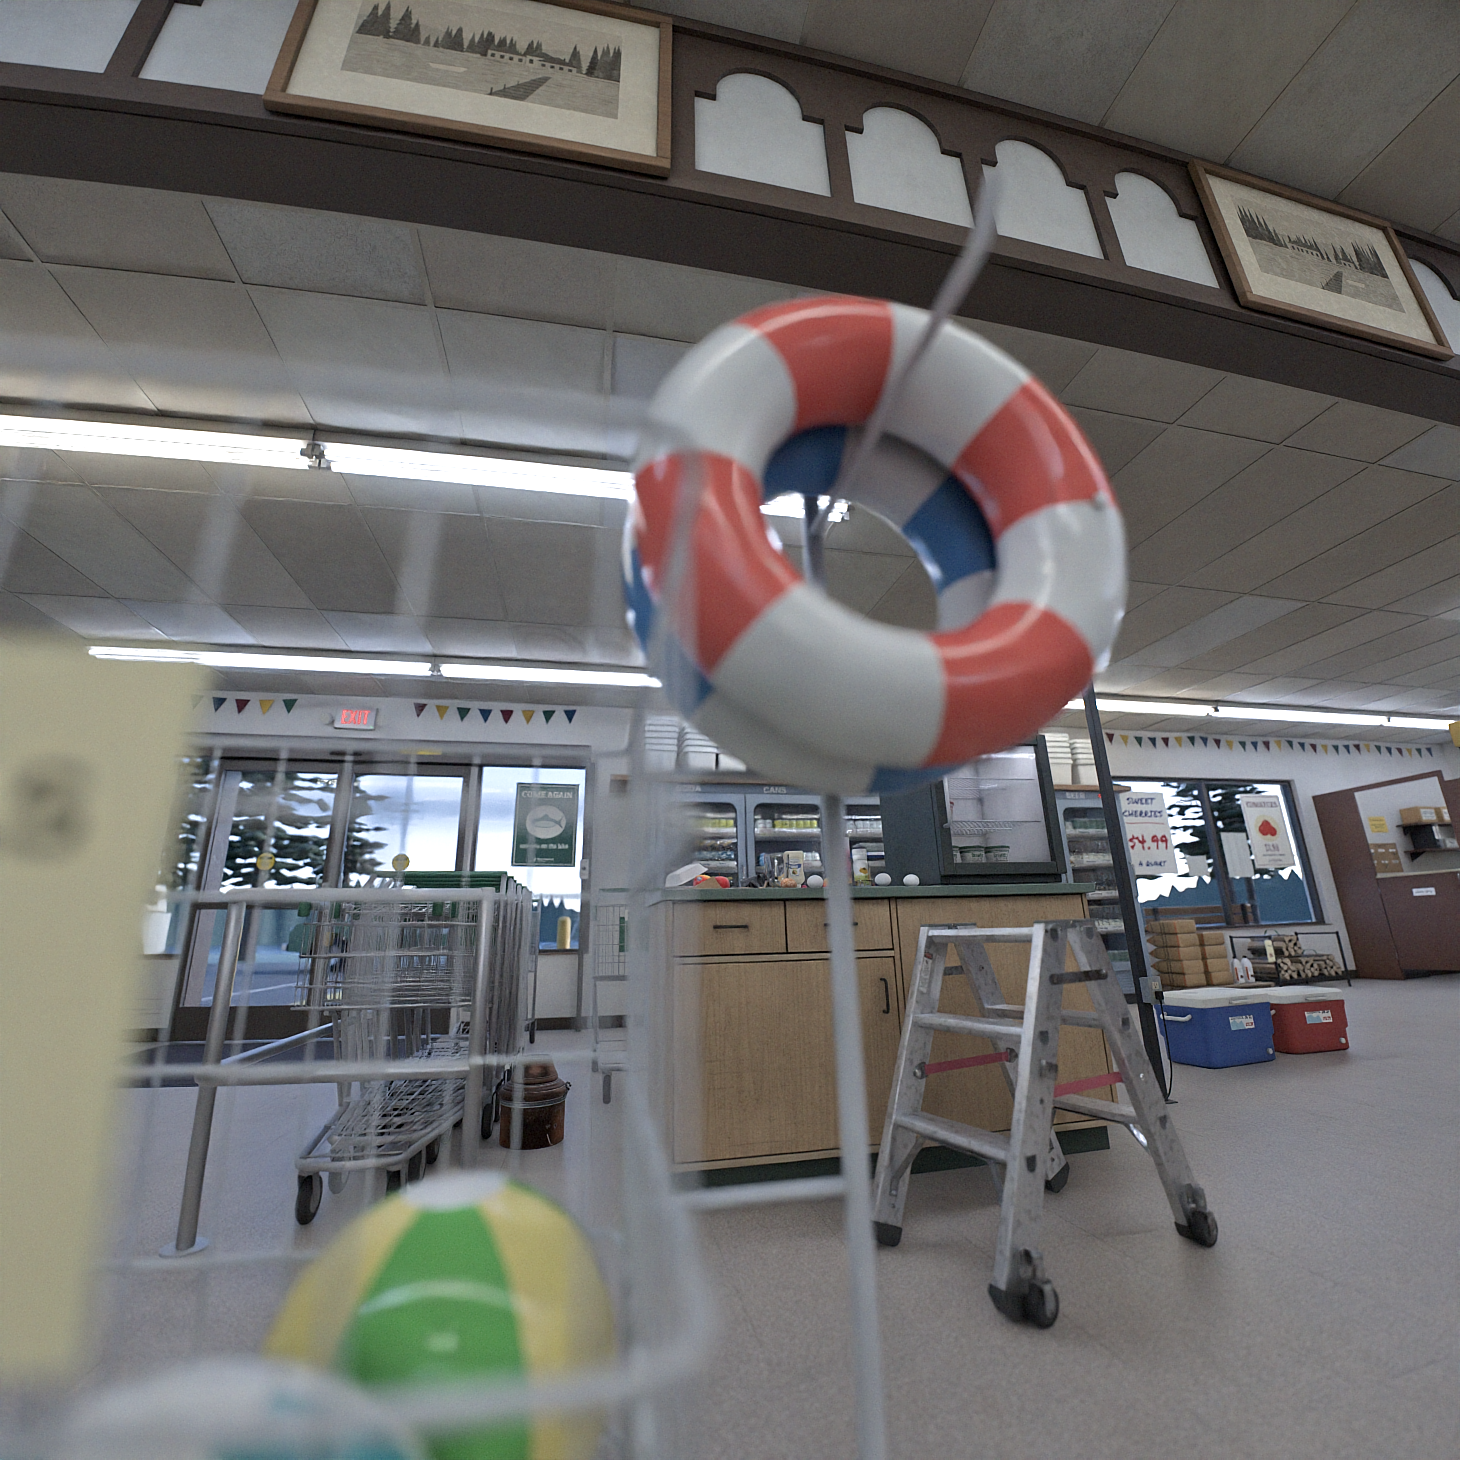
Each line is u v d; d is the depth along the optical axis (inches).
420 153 68.62
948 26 84.30
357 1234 18.76
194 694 8.12
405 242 78.23
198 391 98.40
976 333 92.89
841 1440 37.69
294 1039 85.44
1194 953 239.90
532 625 179.59
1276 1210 64.92
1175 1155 61.57
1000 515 28.39
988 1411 39.54
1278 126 94.91
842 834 31.19
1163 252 91.36
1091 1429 37.46
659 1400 41.59
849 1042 28.45
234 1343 47.09
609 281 84.03
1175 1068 130.77
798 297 87.19
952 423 28.21
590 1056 8.09
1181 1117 98.28
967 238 80.83
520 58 73.49
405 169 69.95
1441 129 93.97
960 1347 46.16
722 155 78.11
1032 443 27.05
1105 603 24.82
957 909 89.73
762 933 83.53
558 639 188.49
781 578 22.21
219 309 85.44
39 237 74.40
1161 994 108.80
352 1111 7.39
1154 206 94.62
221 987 68.34
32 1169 6.42
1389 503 131.79
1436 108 91.31
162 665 8.11
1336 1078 115.26
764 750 27.11
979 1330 48.09
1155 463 120.13
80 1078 6.73
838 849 30.88
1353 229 102.40
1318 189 103.66
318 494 123.55
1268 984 238.86
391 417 105.54
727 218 76.47
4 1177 6.35
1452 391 101.80
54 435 99.41
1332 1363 41.38
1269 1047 132.43
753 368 24.66
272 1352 16.71
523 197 73.43
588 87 74.21
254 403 9.71
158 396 98.98
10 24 63.43
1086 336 92.94
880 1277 56.45
